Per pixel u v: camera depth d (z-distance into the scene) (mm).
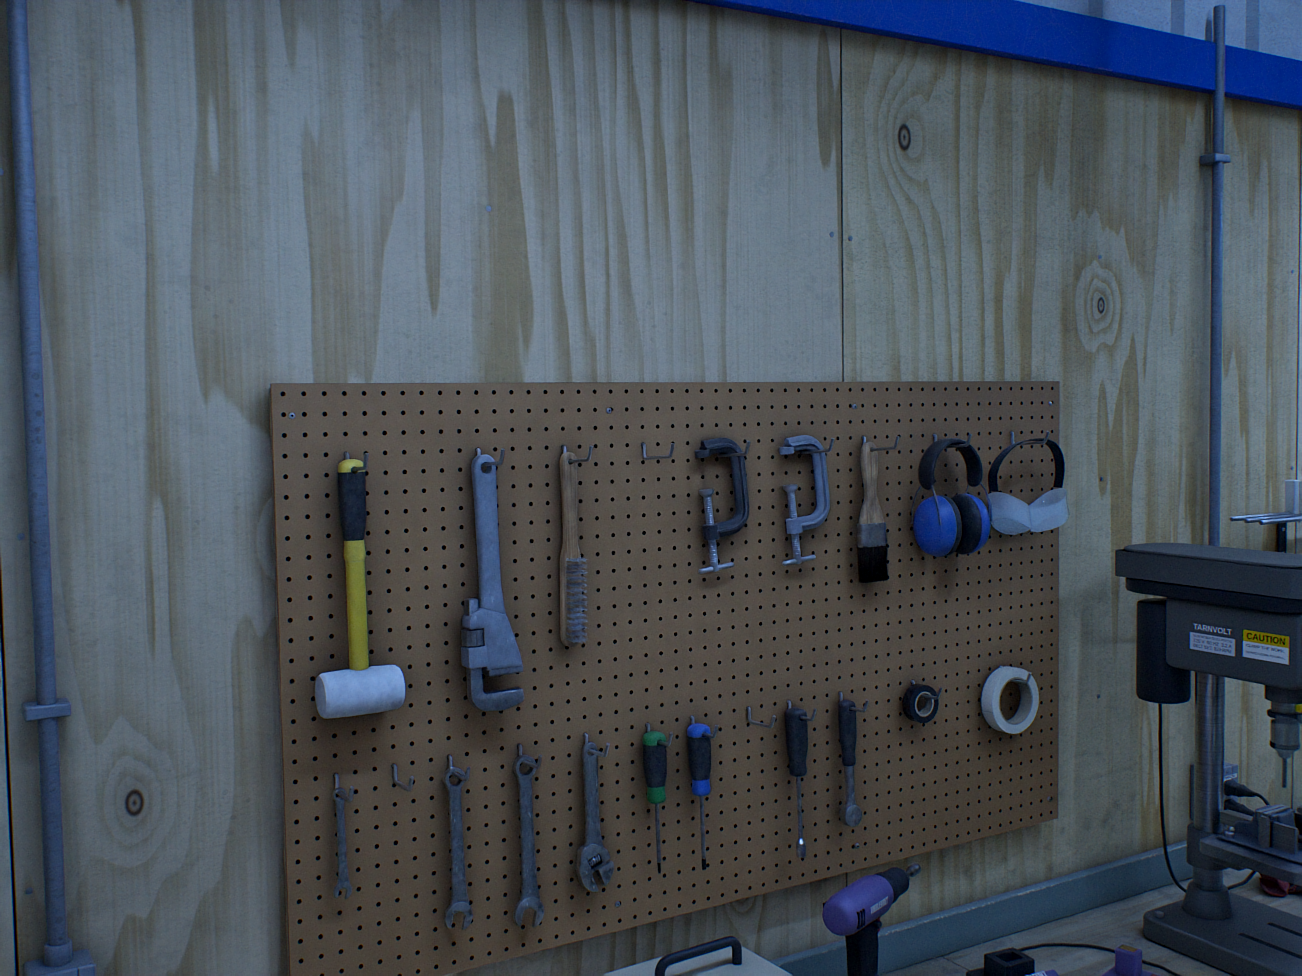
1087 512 2329
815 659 1974
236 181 1533
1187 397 2461
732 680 1895
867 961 1852
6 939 1438
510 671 1661
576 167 1766
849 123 2009
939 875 2176
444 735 1663
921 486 2037
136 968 1511
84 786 1474
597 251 1788
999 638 2178
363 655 1564
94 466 1465
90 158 1449
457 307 1684
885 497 2034
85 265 1451
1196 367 2471
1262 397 2582
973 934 2179
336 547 1579
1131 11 2332
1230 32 2480
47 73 1423
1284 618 2010
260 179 1547
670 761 1845
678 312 1860
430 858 1660
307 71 1571
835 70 1990
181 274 1505
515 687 1683
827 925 1820
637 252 1821
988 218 2171
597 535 1768
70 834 1468
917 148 2083
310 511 1561
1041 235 2238
